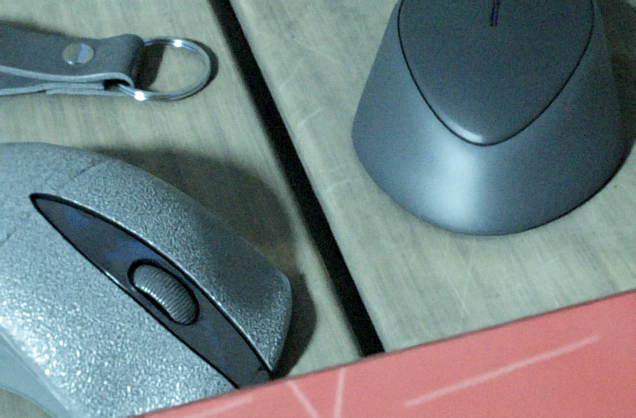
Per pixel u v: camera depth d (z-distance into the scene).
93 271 0.300
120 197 0.315
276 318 0.316
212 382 0.299
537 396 0.100
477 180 0.339
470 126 0.340
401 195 0.350
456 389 0.100
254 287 0.321
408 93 0.351
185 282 0.307
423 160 0.345
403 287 0.332
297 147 0.380
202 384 0.298
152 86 0.397
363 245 0.344
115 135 0.382
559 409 0.099
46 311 0.295
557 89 0.345
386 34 0.372
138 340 0.297
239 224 0.352
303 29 0.415
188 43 0.407
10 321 0.295
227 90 0.394
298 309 0.329
